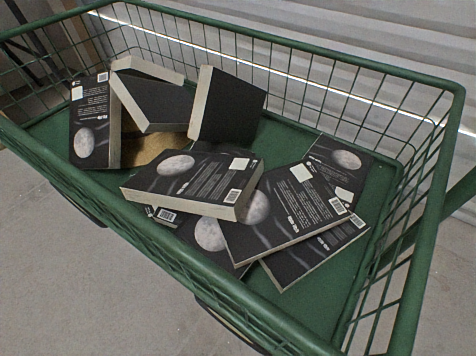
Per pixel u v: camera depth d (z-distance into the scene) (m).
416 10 0.525
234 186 0.353
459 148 0.651
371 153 0.565
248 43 0.811
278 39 0.508
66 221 0.782
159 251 0.332
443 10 0.502
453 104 0.367
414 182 0.797
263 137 0.623
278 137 0.623
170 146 0.593
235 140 0.536
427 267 0.213
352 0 0.575
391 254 0.403
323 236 0.426
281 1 0.669
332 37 0.655
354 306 0.366
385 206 0.475
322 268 0.418
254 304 0.195
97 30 1.226
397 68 0.425
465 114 0.600
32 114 1.127
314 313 0.376
